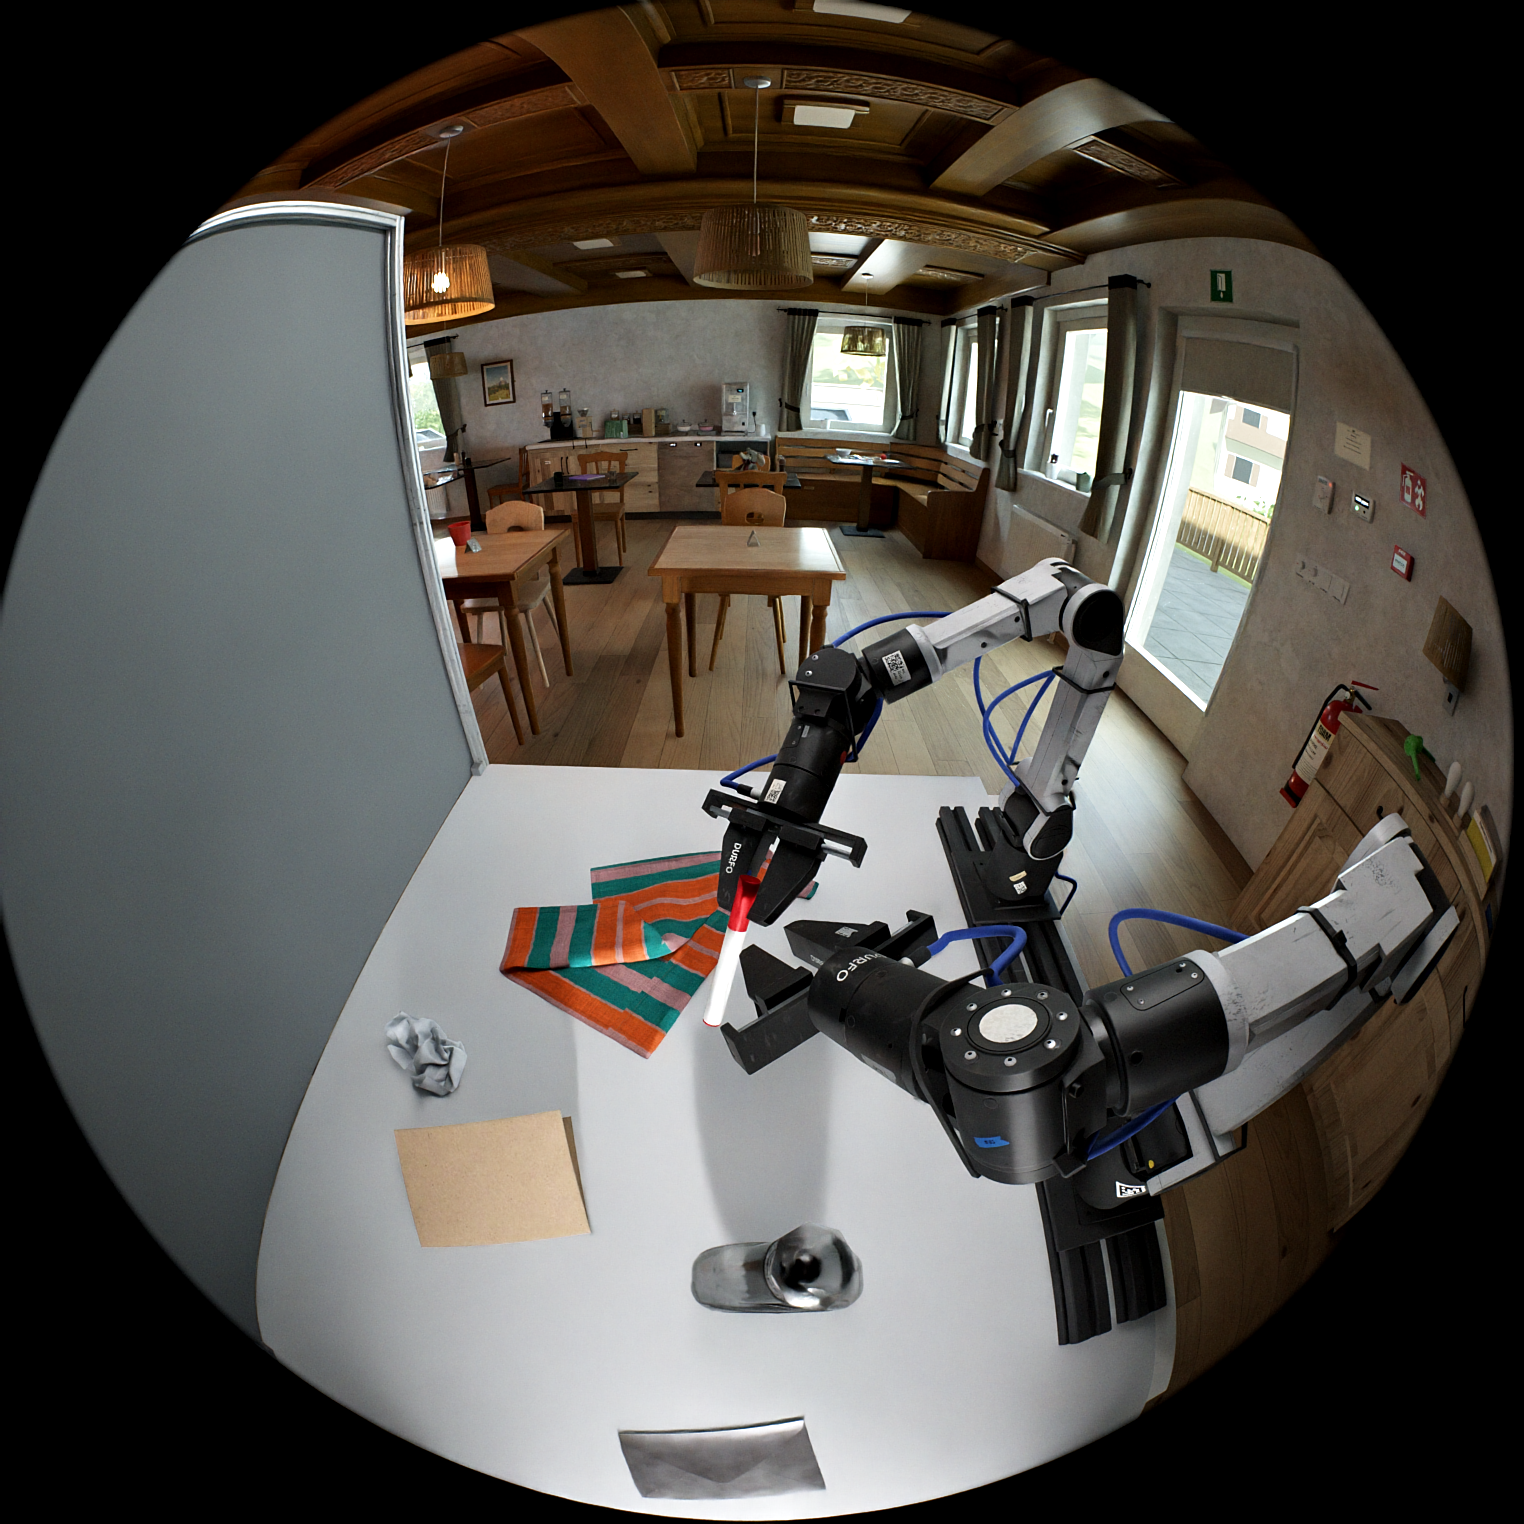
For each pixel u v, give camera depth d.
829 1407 0.275
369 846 0.670
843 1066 0.572
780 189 2.163
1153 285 1.812
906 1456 0.208
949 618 0.504
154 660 0.319
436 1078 0.519
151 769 0.322
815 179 2.100
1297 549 1.423
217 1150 0.310
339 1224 0.365
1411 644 0.918
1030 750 2.371
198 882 0.376
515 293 4.711
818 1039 0.600
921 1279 0.380
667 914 0.727
